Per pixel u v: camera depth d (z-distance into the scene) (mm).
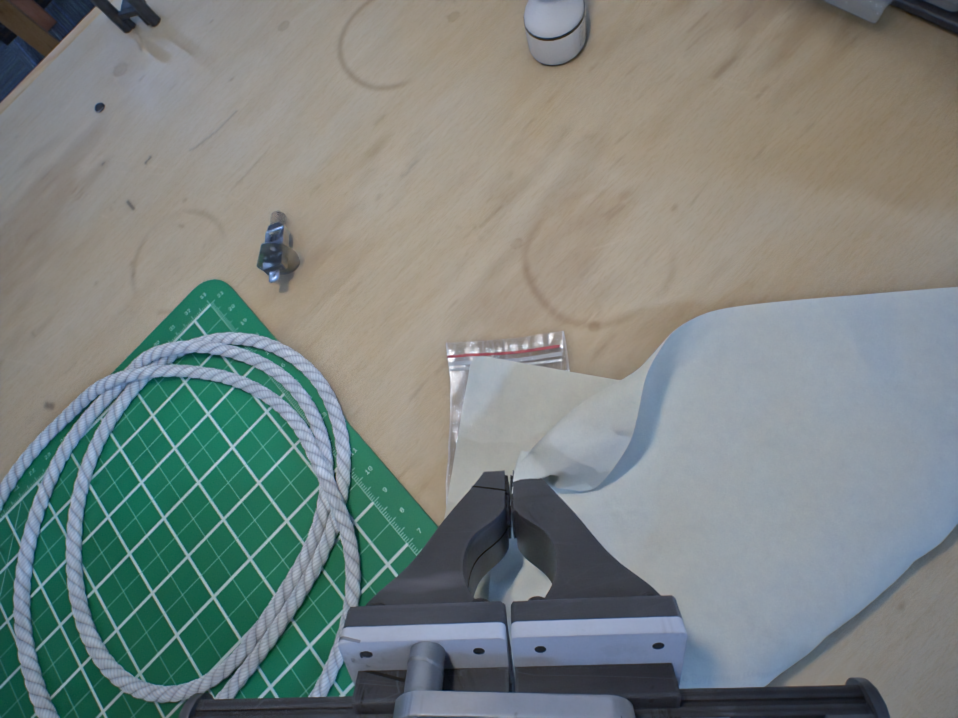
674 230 244
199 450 274
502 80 289
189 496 269
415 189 285
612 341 239
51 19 1843
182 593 256
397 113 301
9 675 268
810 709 124
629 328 238
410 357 261
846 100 240
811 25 253
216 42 352
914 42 239
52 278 334
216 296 296
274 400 263
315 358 274
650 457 206
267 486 259
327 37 329
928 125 229
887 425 186
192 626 251
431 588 153
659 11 276
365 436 256
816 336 197
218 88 341
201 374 277
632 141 261
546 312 250
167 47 363
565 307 248
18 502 294
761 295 228
